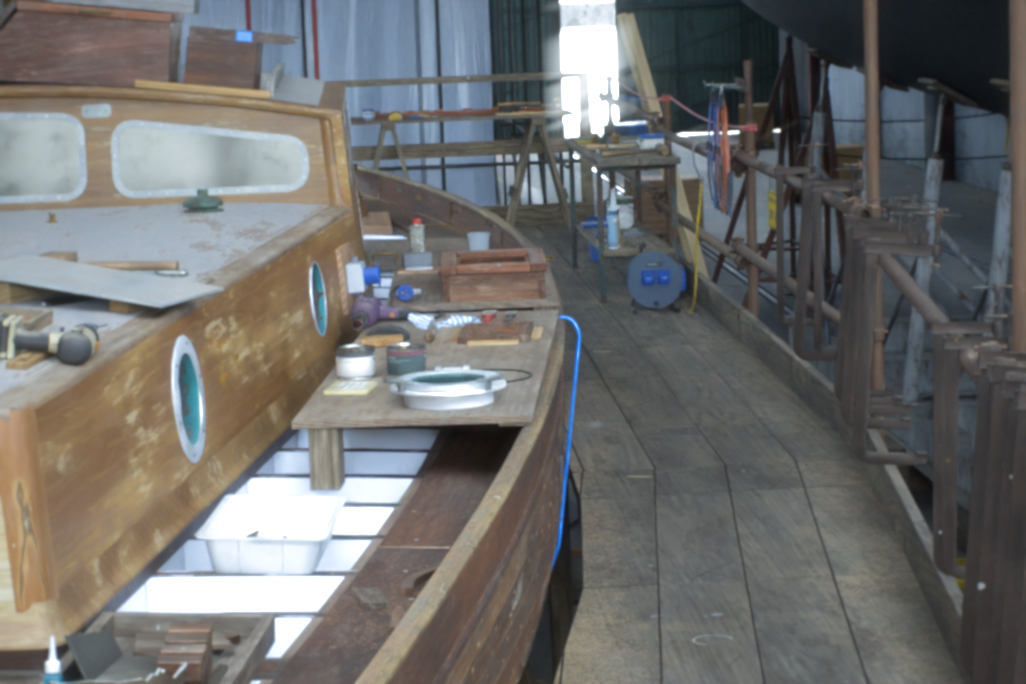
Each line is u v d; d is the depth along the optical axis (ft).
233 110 26.566
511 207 58.335
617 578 24.483
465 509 18.822
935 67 62.759
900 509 25.283
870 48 29.241
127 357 16.994
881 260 25.999
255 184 33.540
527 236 56.576
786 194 92.997
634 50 53.844
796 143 100.556
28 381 15.420
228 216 25.136
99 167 26.497
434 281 28.415
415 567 16.900
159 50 26.620
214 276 20.629
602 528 26.699
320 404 20.451
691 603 23.424
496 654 17.811
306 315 23.505
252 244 22.852
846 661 21.297
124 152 33.366
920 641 21.828
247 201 26.610
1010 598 15.983
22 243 23.024
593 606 23.440
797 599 23.428
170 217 25.081
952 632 21.177
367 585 16.358
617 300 45.069
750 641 22.036
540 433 20.069
